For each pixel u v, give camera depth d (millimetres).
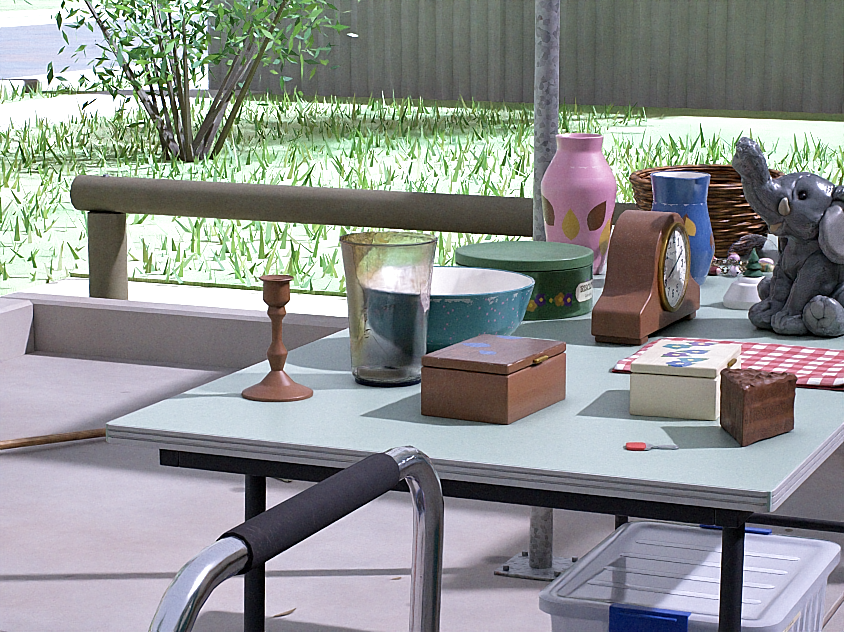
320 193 6581
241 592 4266
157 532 4692
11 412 5864
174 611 1335
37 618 4100
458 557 4510
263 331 6411
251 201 6656
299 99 16151
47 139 13448
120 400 6018
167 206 6778
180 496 4993
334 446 2309
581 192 3419
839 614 4133
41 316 6709
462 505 4920
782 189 2928
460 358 2432
